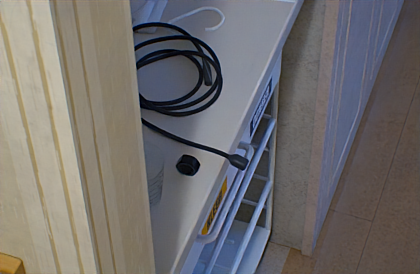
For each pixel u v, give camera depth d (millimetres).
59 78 628
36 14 592
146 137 1237
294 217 2103
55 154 692
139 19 1361
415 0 2680
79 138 681
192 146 1221
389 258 2164
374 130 2394
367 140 2375
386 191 2278
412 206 2250
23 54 624
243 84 1291
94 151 715
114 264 830
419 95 2463
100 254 788
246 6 1384
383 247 2182
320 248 2184
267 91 1676
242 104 1269
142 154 825
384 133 2388
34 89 646
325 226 2220
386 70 2519
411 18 2637
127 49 726
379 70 2519
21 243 801
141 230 879
